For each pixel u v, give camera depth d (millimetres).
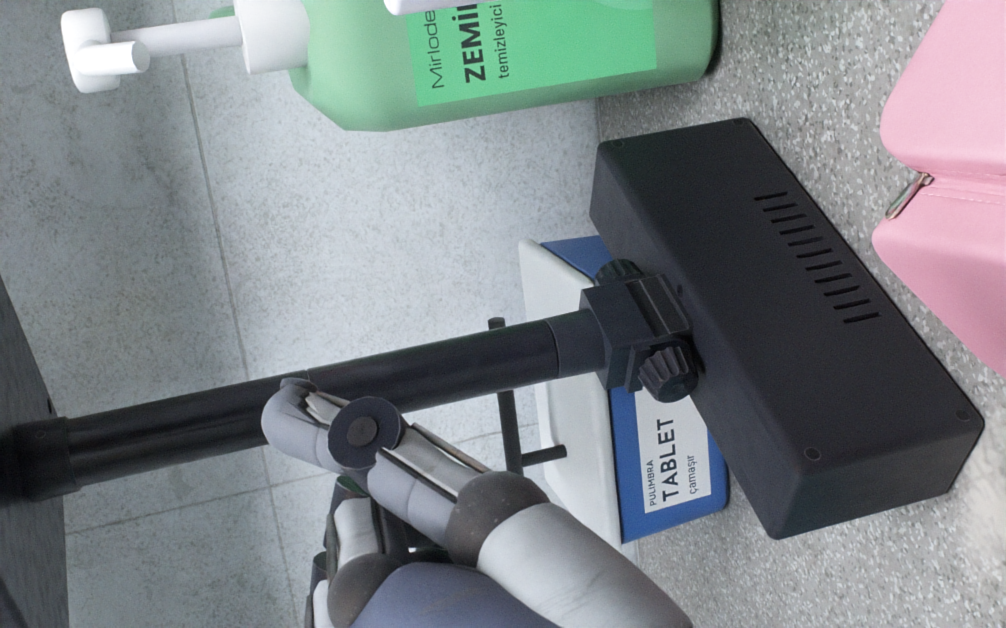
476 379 504
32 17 723
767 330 501
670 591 902
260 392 484
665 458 717
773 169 583
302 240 812
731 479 740
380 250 830
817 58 541
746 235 546
